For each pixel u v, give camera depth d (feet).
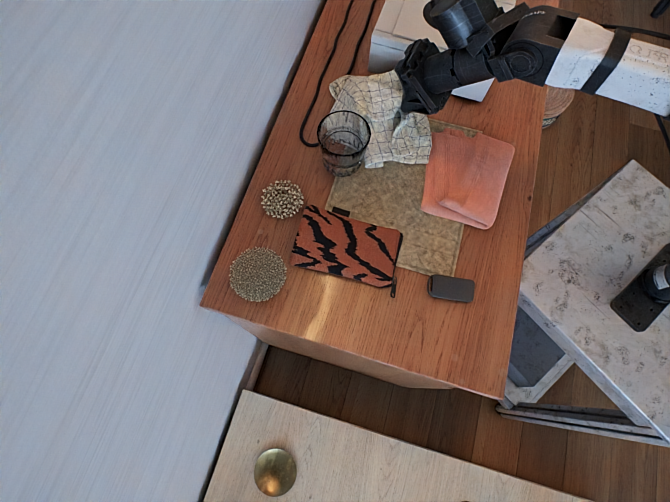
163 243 1.700
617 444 4.260
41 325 1.141
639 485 4.125
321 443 3.675
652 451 4.235
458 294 2.103
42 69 0.919
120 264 1.438
